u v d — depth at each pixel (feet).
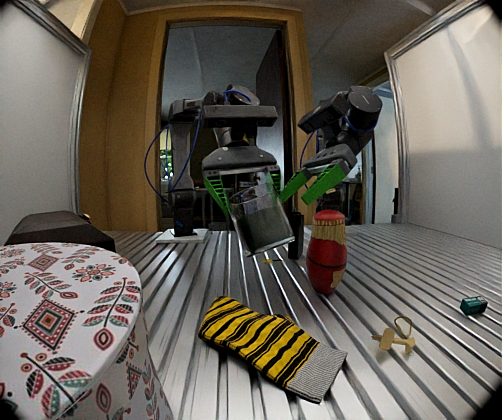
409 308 0.798
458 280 0.898
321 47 5.524
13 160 1.357
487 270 0.866
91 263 0.438
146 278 1.294
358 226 2.750
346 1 3.242
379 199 7.952
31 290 0.258
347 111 0.950
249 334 0.708
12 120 1.249
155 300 1.032
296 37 3.842
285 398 0.459
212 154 1.193
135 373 0.227
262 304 1.030
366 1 3.050
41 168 1.829
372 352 0.589
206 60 6.529
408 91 2.390
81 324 0.215
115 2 2.753
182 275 1.465
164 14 3.499
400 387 0.389
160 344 0.696
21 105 1.332
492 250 1.136
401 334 0.650
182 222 2.260
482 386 0.199
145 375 0.284
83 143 2.946
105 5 2.468
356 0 3.116
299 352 0.613
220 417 0.419
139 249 1.893
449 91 1.634
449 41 1.324
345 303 1.005
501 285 0.632
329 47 5.455
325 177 0.936
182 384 0.509
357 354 0.599
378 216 8.023
